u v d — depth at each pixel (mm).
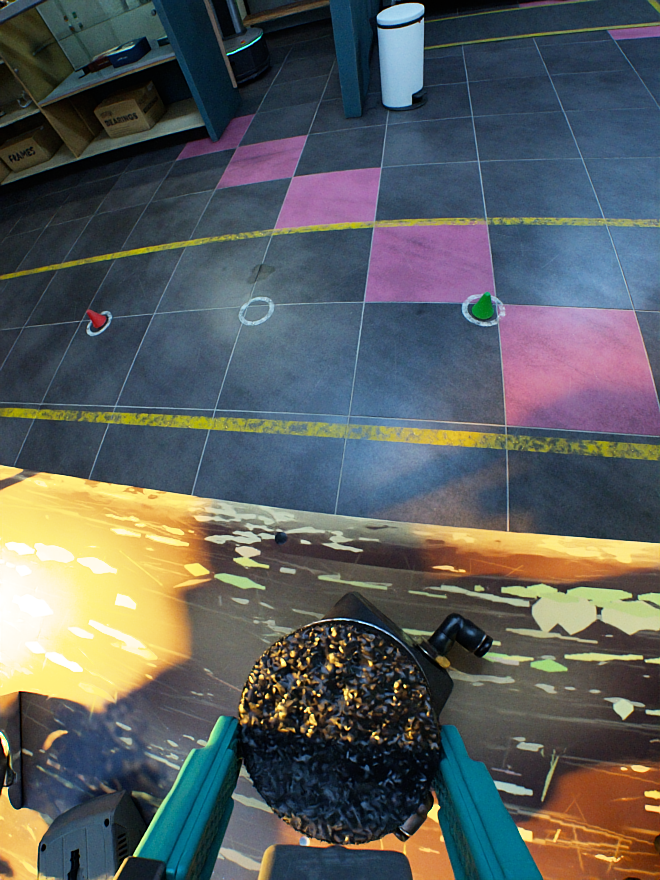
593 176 1357
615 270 1151
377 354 1210
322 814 120
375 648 140
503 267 1252
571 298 1144
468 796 102
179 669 214
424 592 204
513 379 1075
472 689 179
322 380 1214
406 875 56
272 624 214
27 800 197
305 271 1442
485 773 111
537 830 147
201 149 2160
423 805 144
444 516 967
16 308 1887
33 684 228
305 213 1609
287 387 1232
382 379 1169
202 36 1833
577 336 1085
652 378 980
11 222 2452
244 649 212
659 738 150
